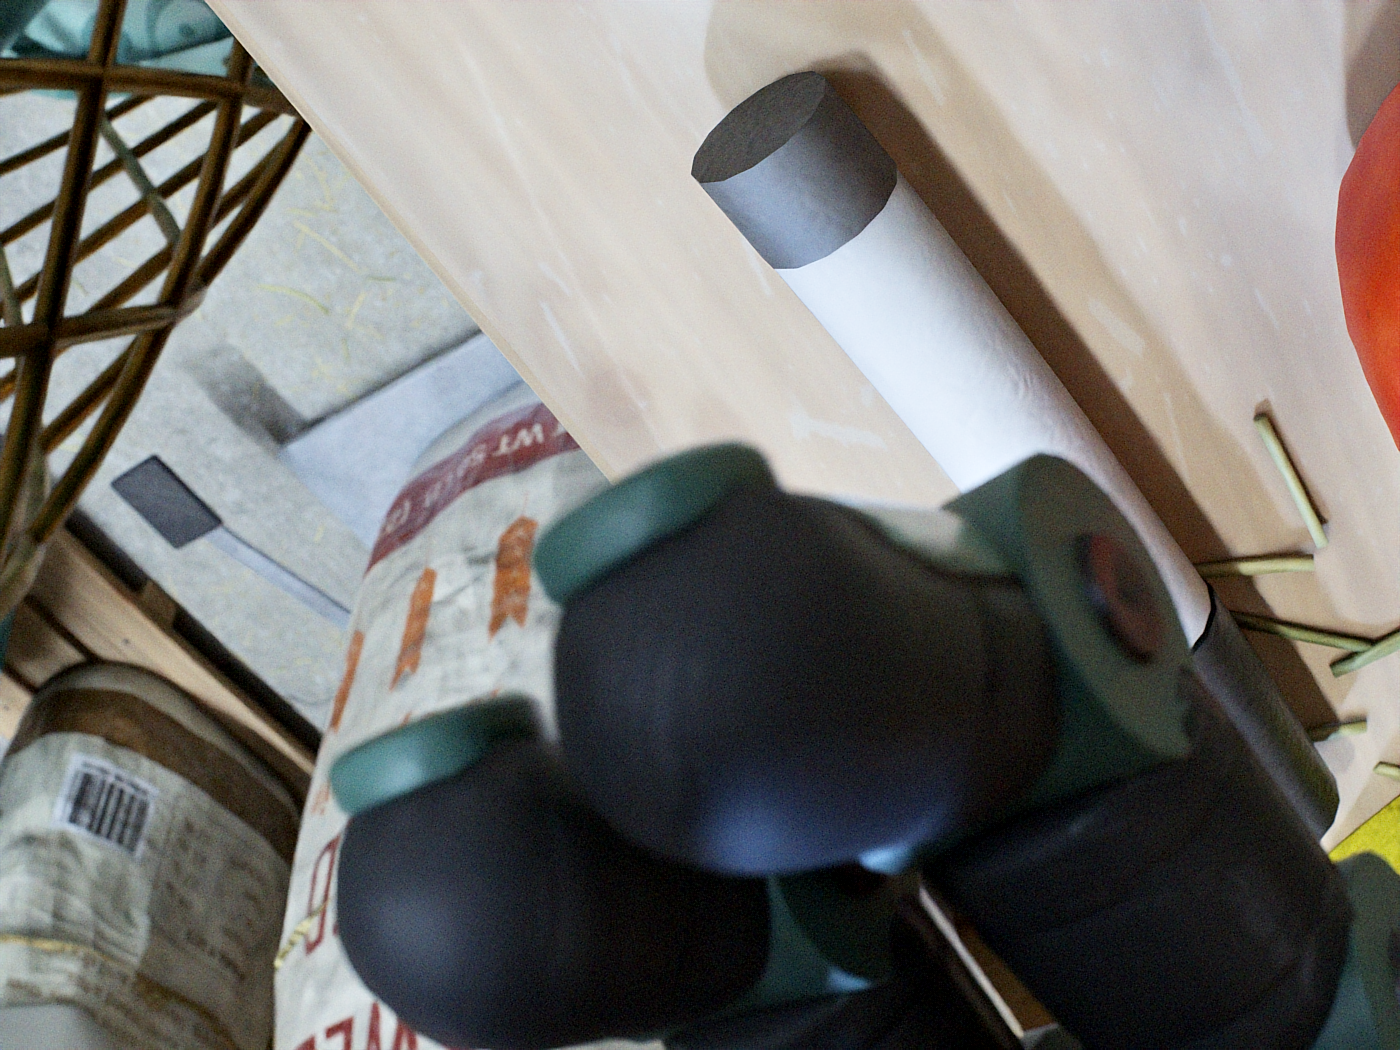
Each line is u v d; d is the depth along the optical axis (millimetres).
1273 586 198
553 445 1083
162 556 1383
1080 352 174
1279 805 57
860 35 149
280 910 1422
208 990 1285
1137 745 51
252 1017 1340
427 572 1059
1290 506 189
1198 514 190
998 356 158
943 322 154
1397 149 129
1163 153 156
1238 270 166
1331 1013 57
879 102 154
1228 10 145
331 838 928
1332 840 236
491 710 51
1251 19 145
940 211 162
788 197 143
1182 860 54
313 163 1115
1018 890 55
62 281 396
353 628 1114
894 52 150
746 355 175
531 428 1115
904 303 152
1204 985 55
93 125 411
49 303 393
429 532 1100
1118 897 54
